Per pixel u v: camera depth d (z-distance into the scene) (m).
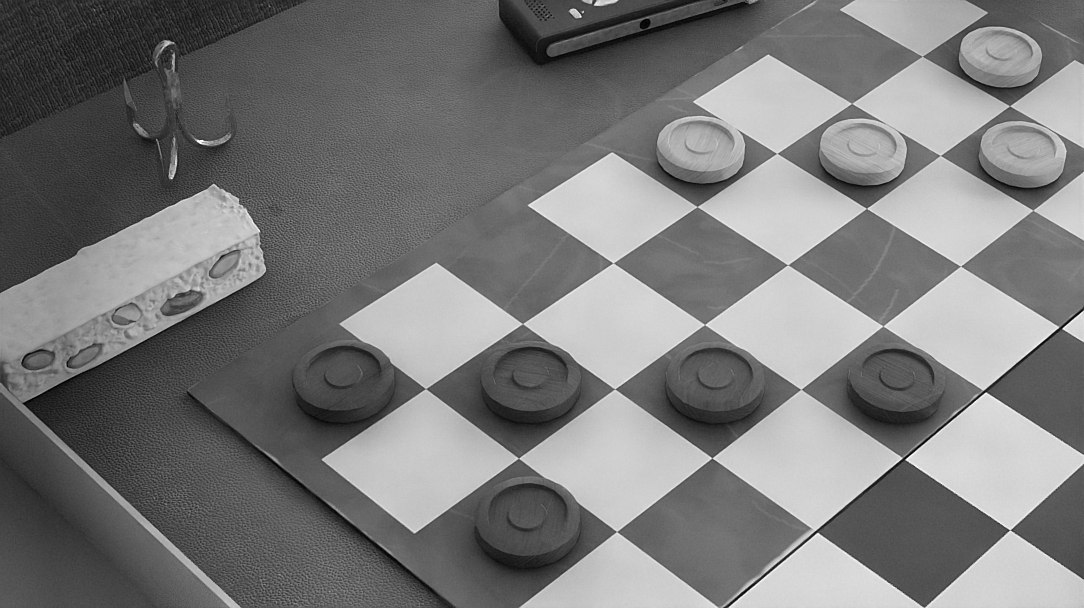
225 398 0.640
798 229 0.715
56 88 0.845
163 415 0.637
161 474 0.620
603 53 0.779
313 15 0.782
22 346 0.624
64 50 0.846
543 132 0.744
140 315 0.651
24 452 0.594
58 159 0.715
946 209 0.728
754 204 0.722
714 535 0.617
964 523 0.628
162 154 0.693
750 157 0.740
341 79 0.757
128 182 0.709
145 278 0.649
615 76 0.770
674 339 0.673
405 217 0.707
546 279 0.688
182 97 0.743
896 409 0.649
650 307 0.683
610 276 0.691
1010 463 0.647
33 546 0.592
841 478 0.637
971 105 0.770
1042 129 0.751
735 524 0.621
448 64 0.767
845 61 0.783
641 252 0.701
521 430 0.641
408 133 0.738
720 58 0.782
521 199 0.715
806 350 0.674
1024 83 0.779
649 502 0.624
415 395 0.647
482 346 0.664
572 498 0.614
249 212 0.703
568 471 0.630
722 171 0.725
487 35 0.781
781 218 0.718
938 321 0.688
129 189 0.707
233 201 0.678
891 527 0.625
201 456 0.626
